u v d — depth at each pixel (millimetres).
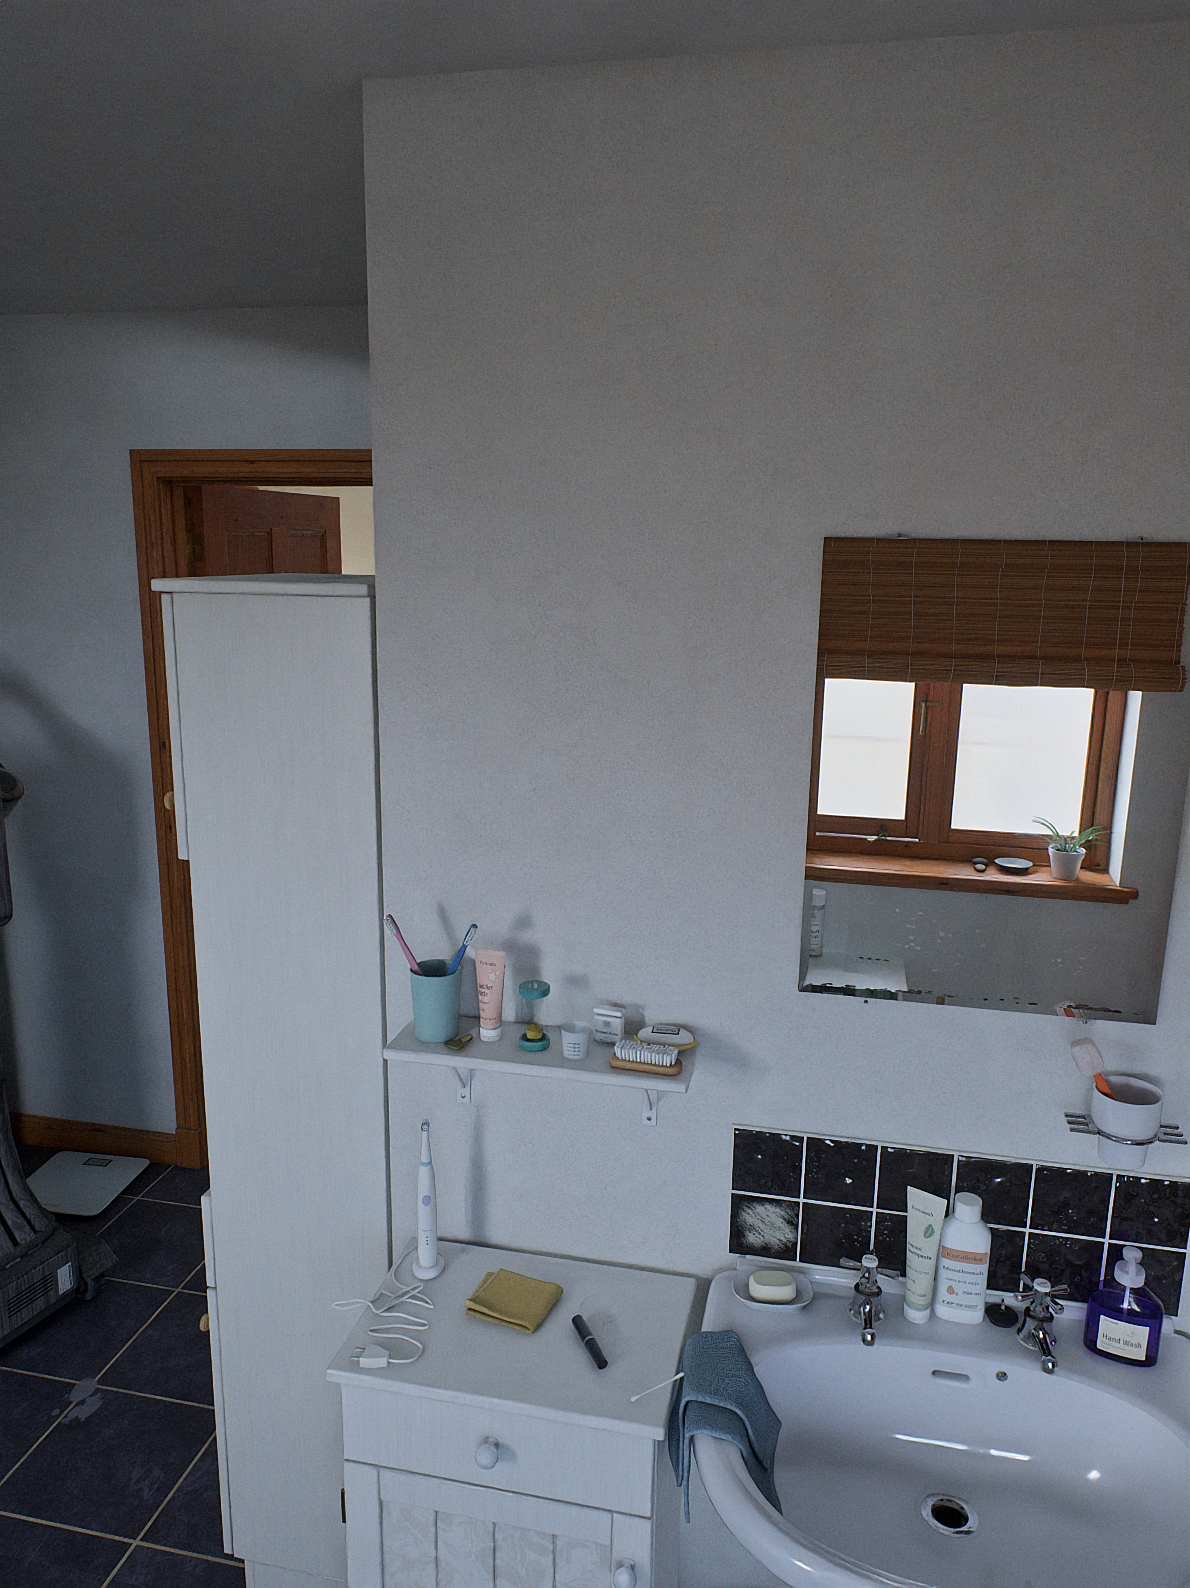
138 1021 3369
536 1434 1428
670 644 1495
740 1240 1645
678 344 1416
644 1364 1482
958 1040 1523
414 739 1600
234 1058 1811
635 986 1606
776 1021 1572
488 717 1570
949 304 1342
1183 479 1328
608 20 1259
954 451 1374
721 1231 1657
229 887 1748
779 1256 1637
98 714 3183
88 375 2980
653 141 1374
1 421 3060
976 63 1285
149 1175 3372
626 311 1421
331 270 2444
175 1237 3074
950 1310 1541
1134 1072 1482
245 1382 1942
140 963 3325
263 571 3470
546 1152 1692
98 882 3298
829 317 1373
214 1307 1923
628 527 1476
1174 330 1298
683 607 1482
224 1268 1901
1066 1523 1401
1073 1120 1452
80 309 2907
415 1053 1551
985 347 1343
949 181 1315
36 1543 2134
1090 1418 1437
